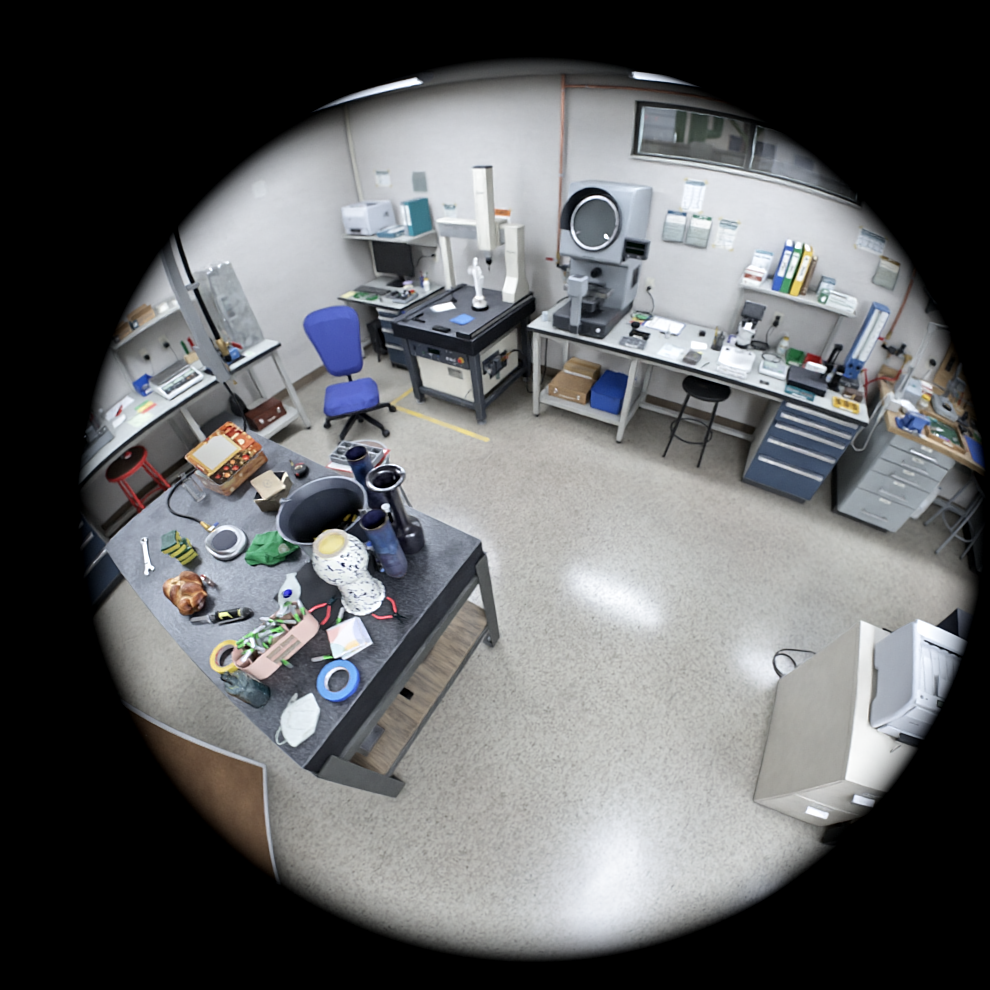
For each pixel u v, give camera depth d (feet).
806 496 9.200
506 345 11.781
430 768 5.899
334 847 5.074
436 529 5.063
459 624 6.365
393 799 5.582
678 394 11.672
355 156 10.968
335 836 5.180
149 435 9.340
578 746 6.130
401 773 5.836
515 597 7.920
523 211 10.117
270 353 9.654
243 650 3.626
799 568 8.310
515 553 8.630
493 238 9.711
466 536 4.987
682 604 7.797
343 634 4.006
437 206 11.111
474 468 10.445
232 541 4.828
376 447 7.467
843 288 7.746
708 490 9.885
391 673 4.128
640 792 5.659
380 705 4.162
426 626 4.472
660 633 7.400
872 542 8.741
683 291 9.642
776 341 9.305
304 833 5.162
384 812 5.454
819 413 7.683
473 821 5.417
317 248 11.632
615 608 7.754
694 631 7.414
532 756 6.036
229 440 5.522
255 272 10.260
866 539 8.804
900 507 8.036
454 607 4.959
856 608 7.613
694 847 5.110
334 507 4.872
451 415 12.022
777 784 5.025
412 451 10.912
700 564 8.421
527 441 11.184
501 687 6.764
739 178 7.352
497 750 6.094
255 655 3.885
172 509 5.307
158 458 9.780
